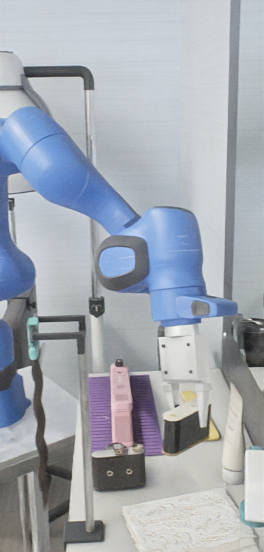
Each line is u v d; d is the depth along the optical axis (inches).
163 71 91.05
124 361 103.80
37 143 42.13
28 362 79.43
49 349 102.46
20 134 42.86
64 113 91.98
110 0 87.95
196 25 74.22
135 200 96.22
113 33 89.21
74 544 36.02
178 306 36.31
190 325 37.15
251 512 26.17
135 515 37.70
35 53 89.40
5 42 88.77
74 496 40.25
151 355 103.76
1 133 44.58
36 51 89.33
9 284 54.41
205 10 67.51
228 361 54.49
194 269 37.13
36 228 96.63
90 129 75.35
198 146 75.56
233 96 49.01
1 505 92.56
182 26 87.07
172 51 90.34
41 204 95.61
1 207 51.26
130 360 103.81
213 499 39.03
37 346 33.09
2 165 46.25
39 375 34.03
